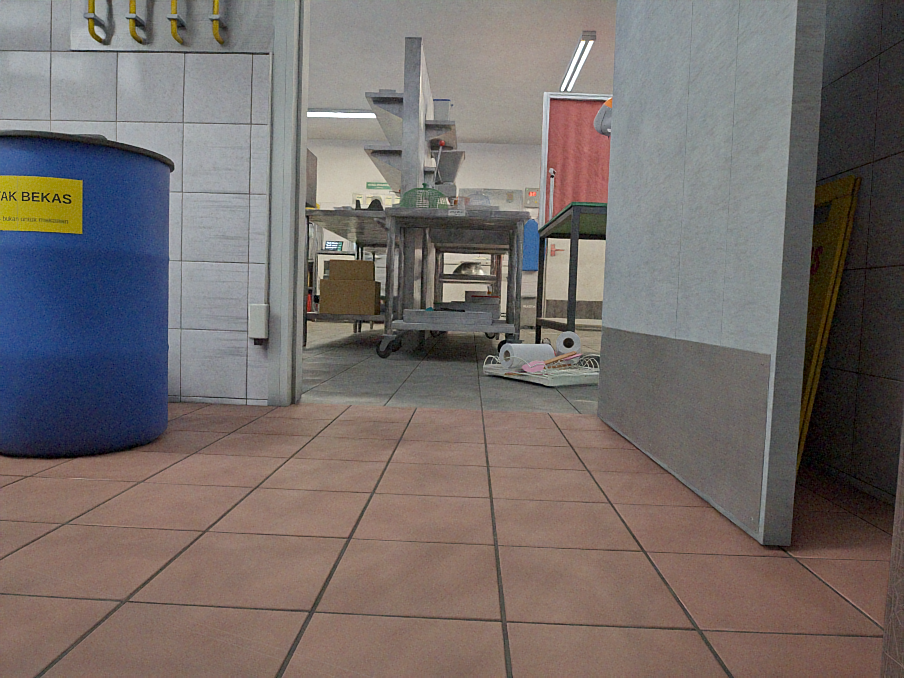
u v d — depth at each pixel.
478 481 1.124
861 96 1.184
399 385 2.344
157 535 0.820
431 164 5.050
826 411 1.267
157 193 1.280
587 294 8.288
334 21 4.759
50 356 1.142
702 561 0.798
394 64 5.601
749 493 0.876
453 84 6.070
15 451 1.154
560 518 0.943
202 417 1.610
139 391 1.256
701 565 0.785
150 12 1.755
